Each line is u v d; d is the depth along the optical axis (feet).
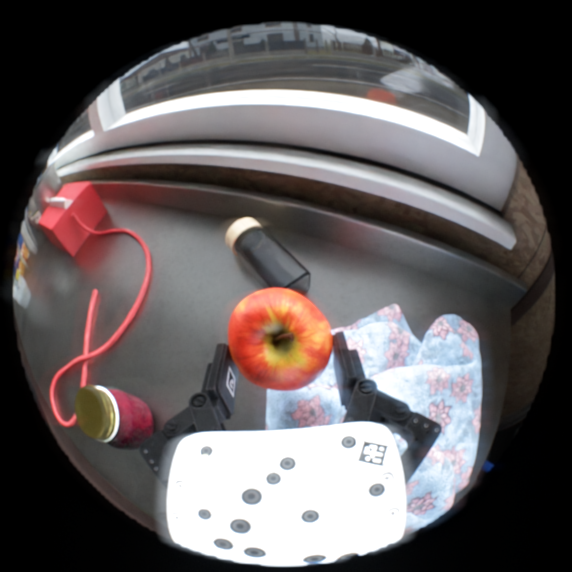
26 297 1.153
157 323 0.969
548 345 0.950
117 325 0.976
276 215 1.095
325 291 0.988
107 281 1.108
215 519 0.206
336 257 1.065
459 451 0.535
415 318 0.900
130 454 0.693
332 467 0.267
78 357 0.858
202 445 0.317
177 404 0.802
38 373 0.843
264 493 0.242
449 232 0.941
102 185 1.403
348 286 0.991
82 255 1.241
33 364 0.869
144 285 1.042
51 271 1.225
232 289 1.023
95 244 1.270
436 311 0.905
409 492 0.425
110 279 1.112
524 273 0.824
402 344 0.778
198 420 0.381
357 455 0.278
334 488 0.239
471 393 0.628
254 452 0.301
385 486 0.230
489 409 0.668
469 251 0.957
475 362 0.675
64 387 0.820
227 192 1.091
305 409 0.578
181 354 0.897
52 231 1.029
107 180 1.374
